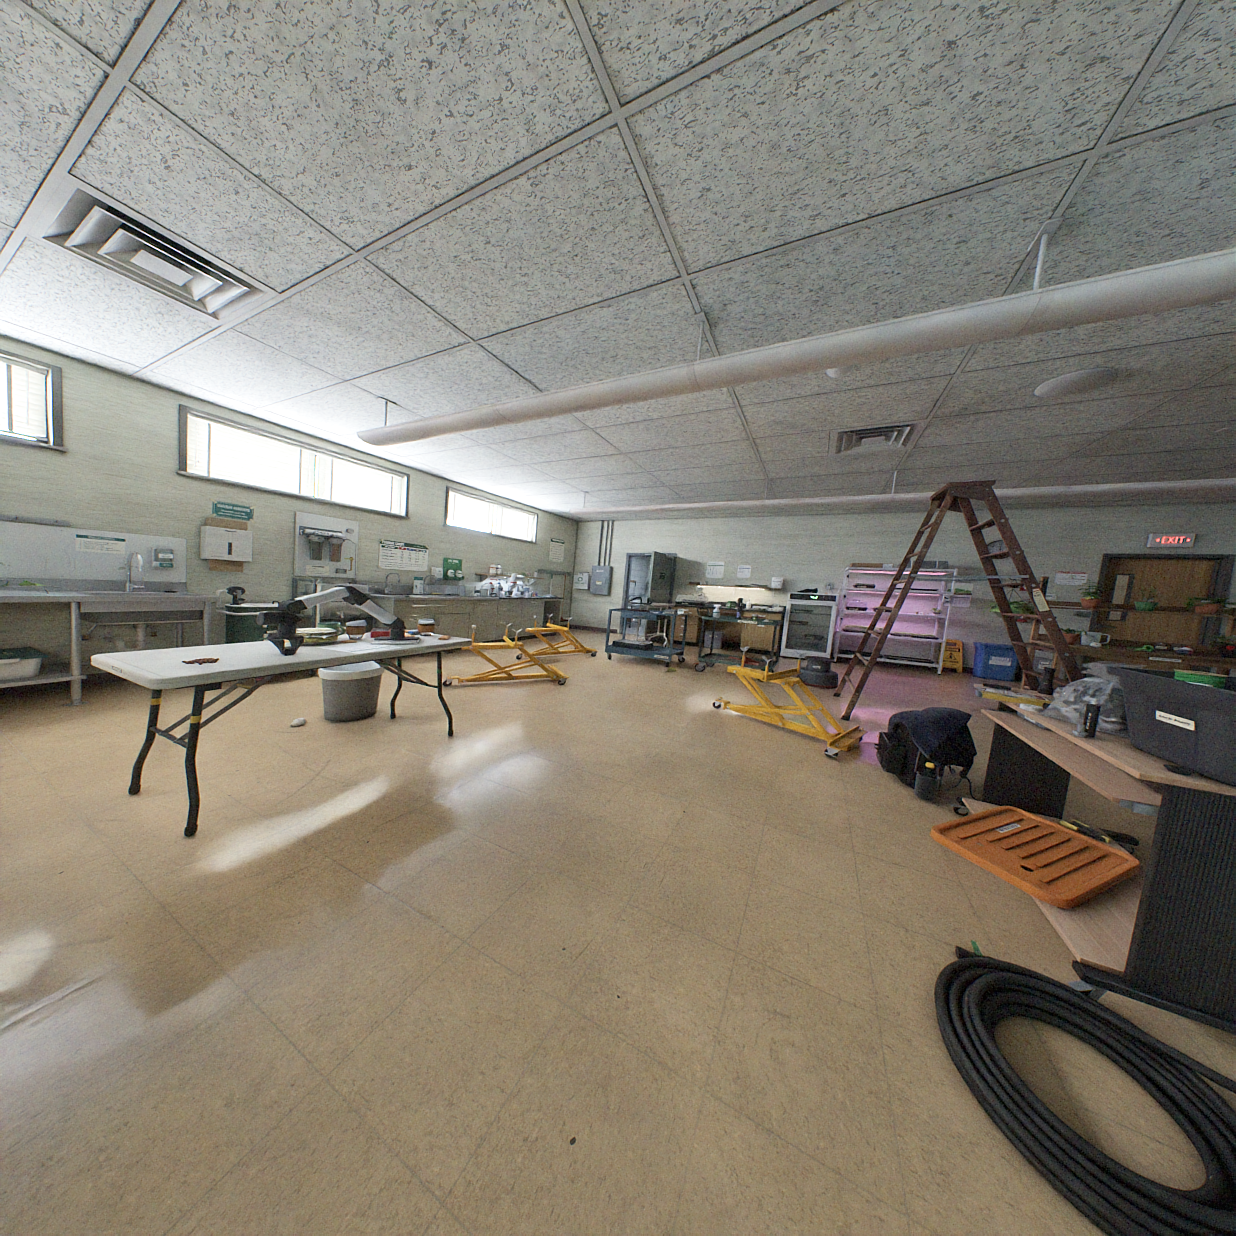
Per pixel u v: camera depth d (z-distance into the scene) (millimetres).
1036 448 3141
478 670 3862
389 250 1568
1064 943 1056
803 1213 568
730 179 1229
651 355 2177
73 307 2036
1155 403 2383
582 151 1173
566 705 2897
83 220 1551
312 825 1373
